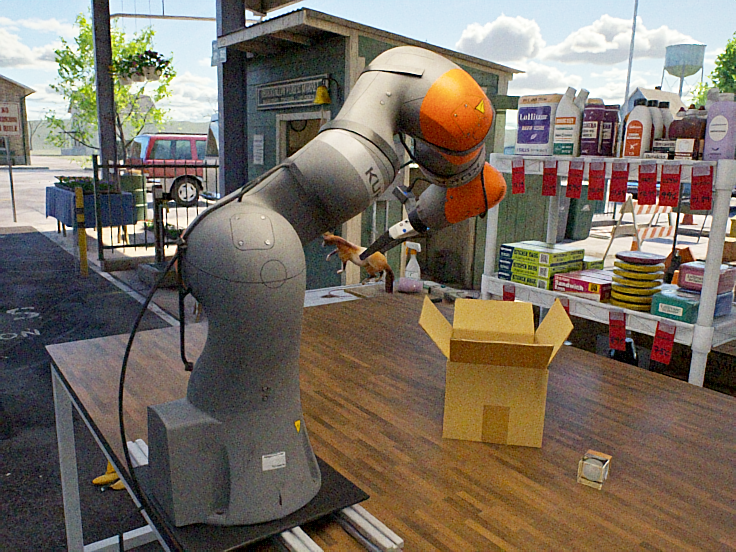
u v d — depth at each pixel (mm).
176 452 841
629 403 1409
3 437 3011
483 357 1148
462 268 7013
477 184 1308
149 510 967
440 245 7271
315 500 926
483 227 6355
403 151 5488
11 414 3270
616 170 1805
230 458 861
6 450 2885
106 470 2733
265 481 870
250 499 860
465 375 1183
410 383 1502
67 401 1730
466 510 972
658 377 1580
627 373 1604
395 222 5784
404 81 968
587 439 1225
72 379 1473
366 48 5227
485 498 1007
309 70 5695
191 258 831
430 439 1211
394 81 972
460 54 5732
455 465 1112
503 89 6280
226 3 6142
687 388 1508
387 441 1198
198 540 824
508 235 6454
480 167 1196
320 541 886
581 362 1682
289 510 884
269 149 6489
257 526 858
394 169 943
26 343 4439
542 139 2071
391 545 834
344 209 921
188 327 1921
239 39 5630
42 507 2439
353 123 916
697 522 951
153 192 6658
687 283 1825
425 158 1140
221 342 825
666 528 934
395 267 5875
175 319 5155
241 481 860
